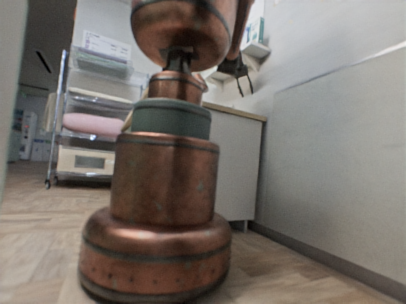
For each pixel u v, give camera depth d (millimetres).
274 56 1344
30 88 7417
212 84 2109
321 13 1069
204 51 773
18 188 2055
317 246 954
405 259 687
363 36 877
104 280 534
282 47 1289
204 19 661
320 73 1037
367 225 790
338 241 876
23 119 7520
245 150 1277
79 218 1261
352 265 819
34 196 1758
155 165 602
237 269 803
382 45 812
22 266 683
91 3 2760
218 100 1959
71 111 2659
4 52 360
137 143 617
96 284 541
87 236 590
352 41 915
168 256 529
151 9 659
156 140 606
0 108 367
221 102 1904
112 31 2875
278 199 1189
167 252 532
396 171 730
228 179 1222
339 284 760
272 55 1362
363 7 890
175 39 724
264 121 1327
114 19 2887
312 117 1049
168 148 607
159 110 654
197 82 745
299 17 1194
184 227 608
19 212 1269
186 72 759
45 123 3706
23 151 7706
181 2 637
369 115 823
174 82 701
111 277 528
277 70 1307
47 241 891
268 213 1246
